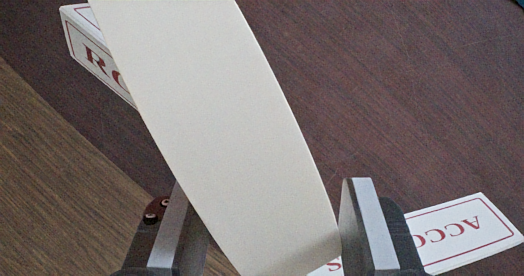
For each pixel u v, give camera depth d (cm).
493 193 38.6
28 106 36.5
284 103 8.0
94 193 37.1
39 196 36.9
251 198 8.4
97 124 37.0
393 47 37.7
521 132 38.5
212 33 7.7
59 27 36.5
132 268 8.2
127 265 9.0
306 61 37.5
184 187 8.0
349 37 37.5
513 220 38.8
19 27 36.3
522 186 38.7
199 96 7.7
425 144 38.1
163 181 37.4
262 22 37.2
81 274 37.3
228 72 7.7
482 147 38.4
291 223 9.1
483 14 37.9
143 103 7.6
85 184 37.0
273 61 37.4
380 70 37.7
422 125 38.1
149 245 9.6
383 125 37.9
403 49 37.7
